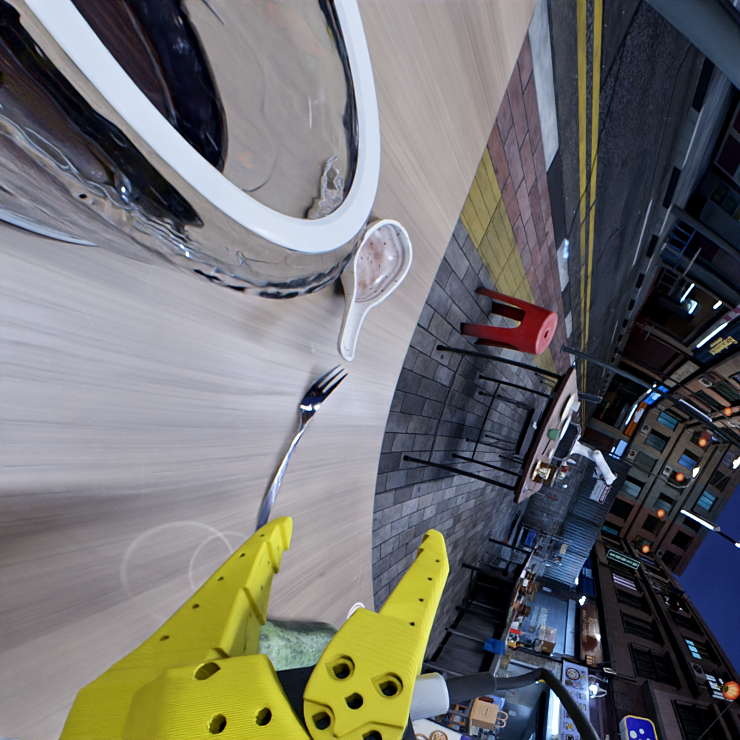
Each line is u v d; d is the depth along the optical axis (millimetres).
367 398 123
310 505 126
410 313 92
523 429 1561
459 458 1506
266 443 59
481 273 454
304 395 65
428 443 1117
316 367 60
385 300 65
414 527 1444
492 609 4170
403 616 57
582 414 8769
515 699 6967
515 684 74
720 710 8029
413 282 69
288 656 114
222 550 57
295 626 130
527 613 4051
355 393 107
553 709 5242
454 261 318
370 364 99
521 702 7064
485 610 3801
